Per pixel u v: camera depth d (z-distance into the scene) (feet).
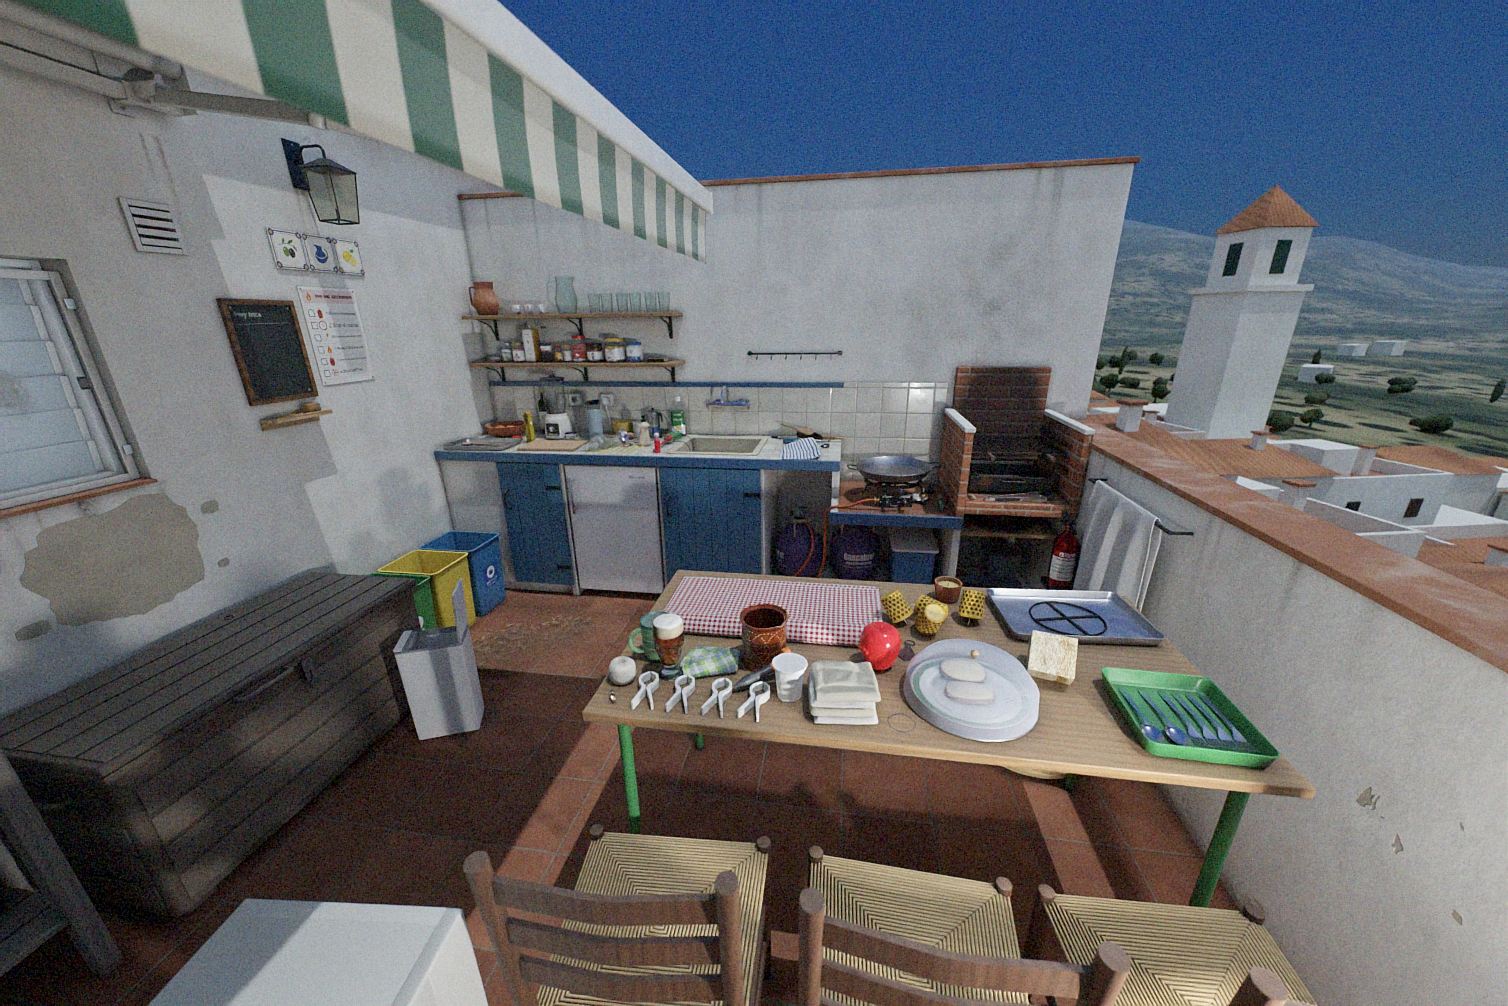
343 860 5.828
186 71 6.156
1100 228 9.493
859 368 10.904
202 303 6.751
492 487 10.835
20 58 5.055
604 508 10.581
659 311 11.168
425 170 10.173
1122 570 6.940
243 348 7.194
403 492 9.990
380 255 9.279
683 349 11.343
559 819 6.269
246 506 7.353
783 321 10.843
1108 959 2.178
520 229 11.078
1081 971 2.245
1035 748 3.867
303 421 8.038
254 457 7.427
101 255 5.821
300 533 8.108
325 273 8.319
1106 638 5.015
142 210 6.110
